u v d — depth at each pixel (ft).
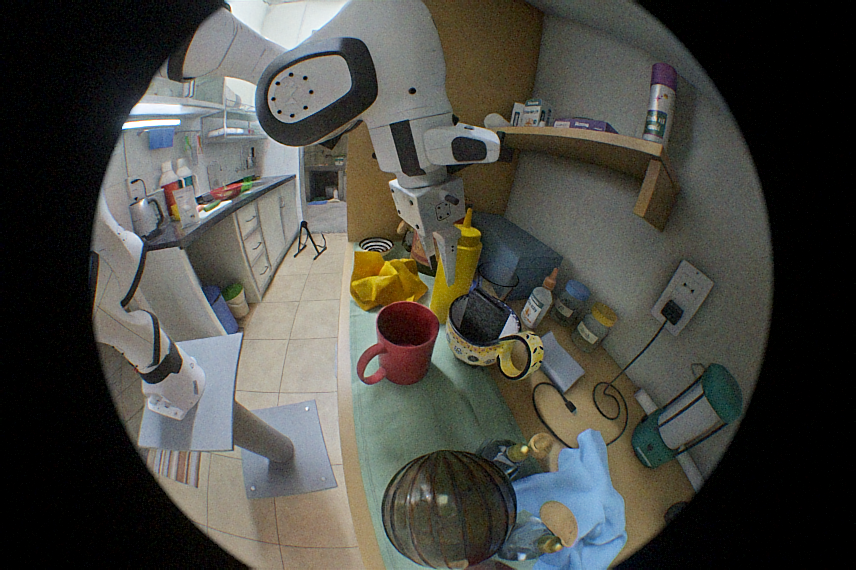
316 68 0.269
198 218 1.949
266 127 0.349
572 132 0.780
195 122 1.978
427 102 0.429
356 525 0.338
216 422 0.698
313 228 8.716
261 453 1.368
